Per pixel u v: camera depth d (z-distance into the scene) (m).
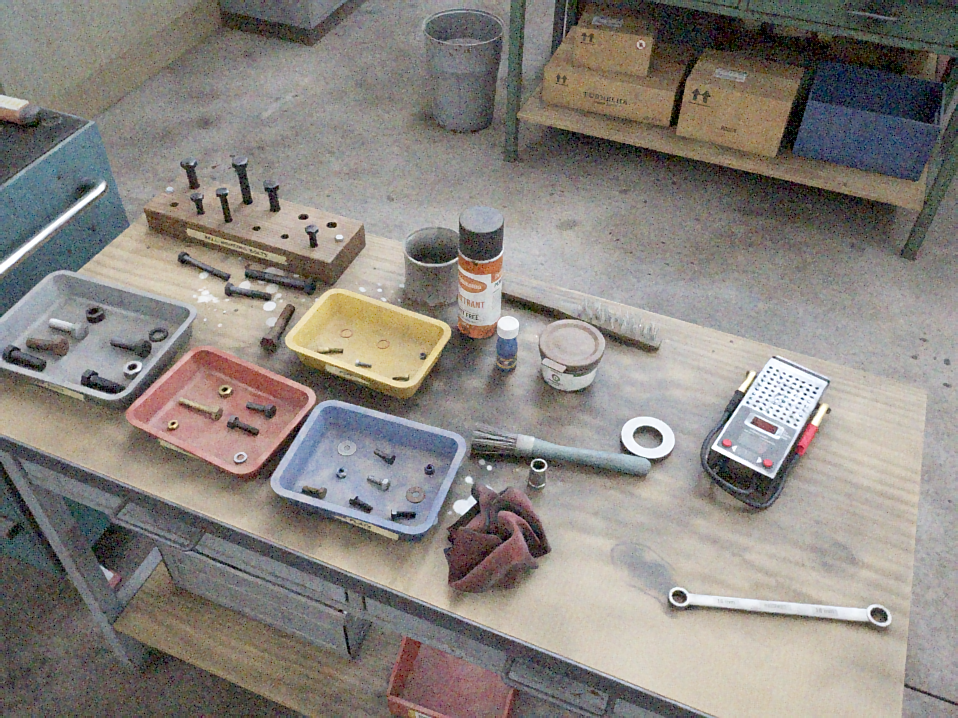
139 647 1.809
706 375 1.293
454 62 3.131
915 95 2.923
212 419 1.215
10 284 1.472
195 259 1.442
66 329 1.316
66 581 1.999
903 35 2.429
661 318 1.378
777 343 2.576
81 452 1.177
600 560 1.071
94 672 1.850
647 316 1.381
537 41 3.905
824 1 2.451
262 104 3.491
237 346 1.321
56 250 1.546
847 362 2.525
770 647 0.995
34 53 3.058
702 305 2.688
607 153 3.276
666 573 1.059
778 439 1.153
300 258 1.407
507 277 1.442
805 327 2.625
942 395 2.439
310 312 1.310
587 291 2.726
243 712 1.795
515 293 1.386
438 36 3.305
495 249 1.228
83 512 1.825
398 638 1.679
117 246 1.485
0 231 1.421
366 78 3.649
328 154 3.245
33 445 1.184
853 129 2.784
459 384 1.273
